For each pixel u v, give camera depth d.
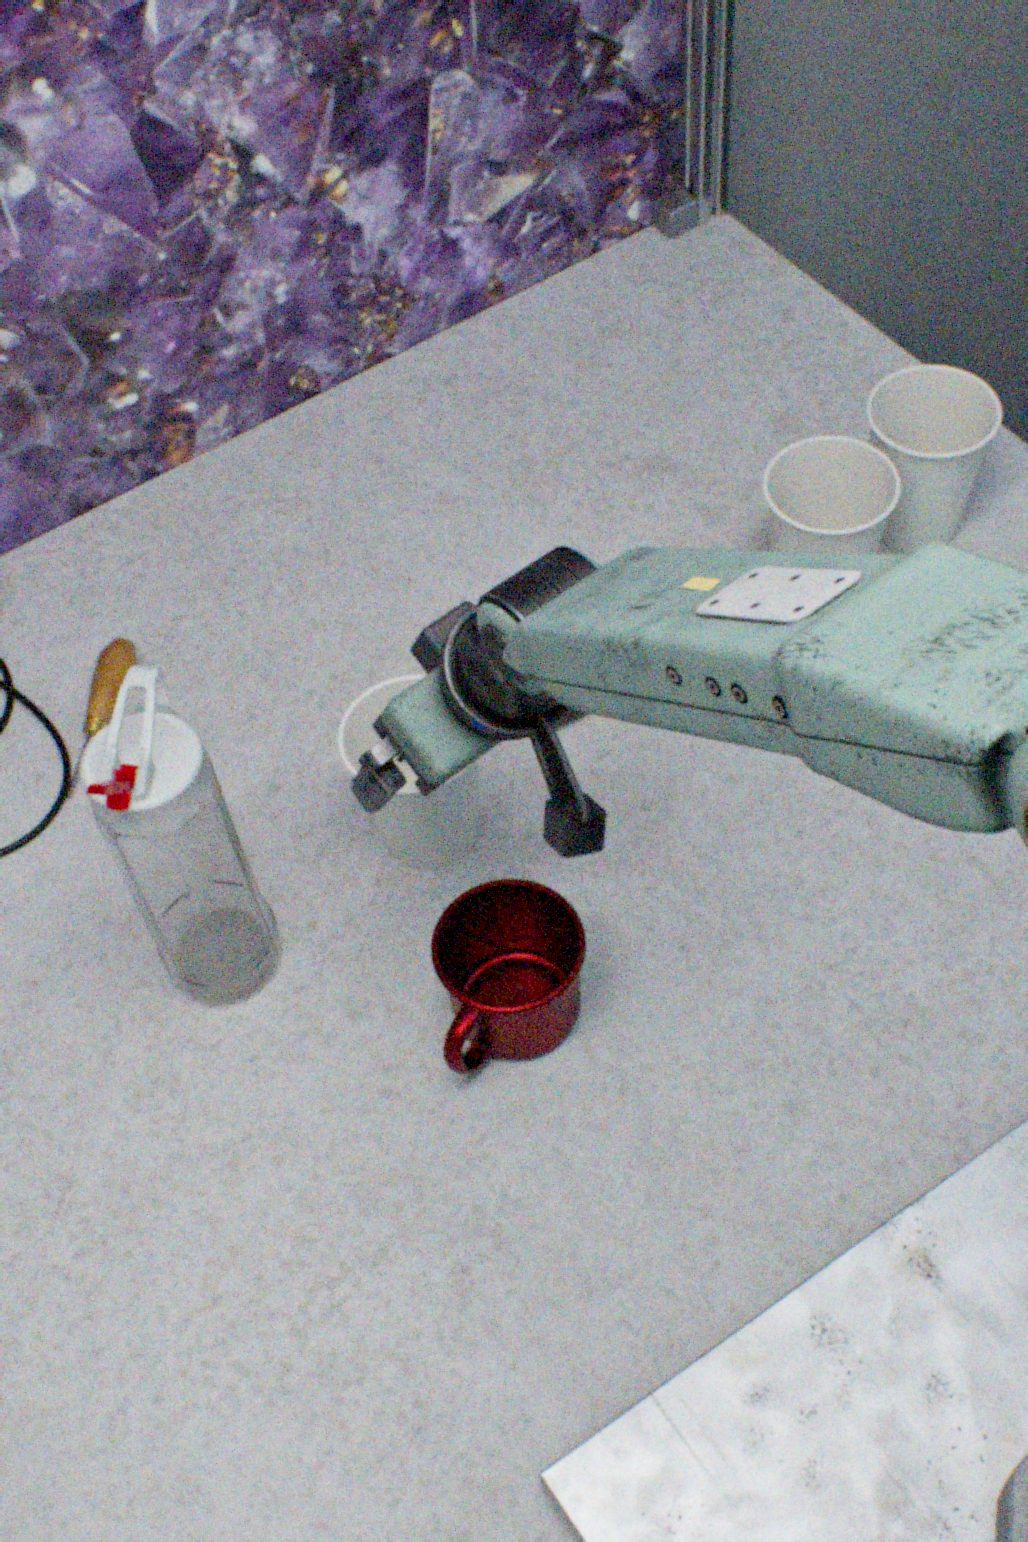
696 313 1.401
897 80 1.625
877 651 0.520
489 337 1.406
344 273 1.314
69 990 1.087
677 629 0.607
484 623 0.752
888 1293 0.918
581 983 1.060
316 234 1.273
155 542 1.305
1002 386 2.131
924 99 1.667
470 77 1.256
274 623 1.248
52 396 1.237
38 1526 0.903
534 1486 0.894
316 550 1.286
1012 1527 0.806
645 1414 0.892
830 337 1.372
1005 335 2.053
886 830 1.105
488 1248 0.969
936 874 1.083
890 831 1.104
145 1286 0.973
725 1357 0.906
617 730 1.168
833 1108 1.000
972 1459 0.867
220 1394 0.935
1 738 1.208
